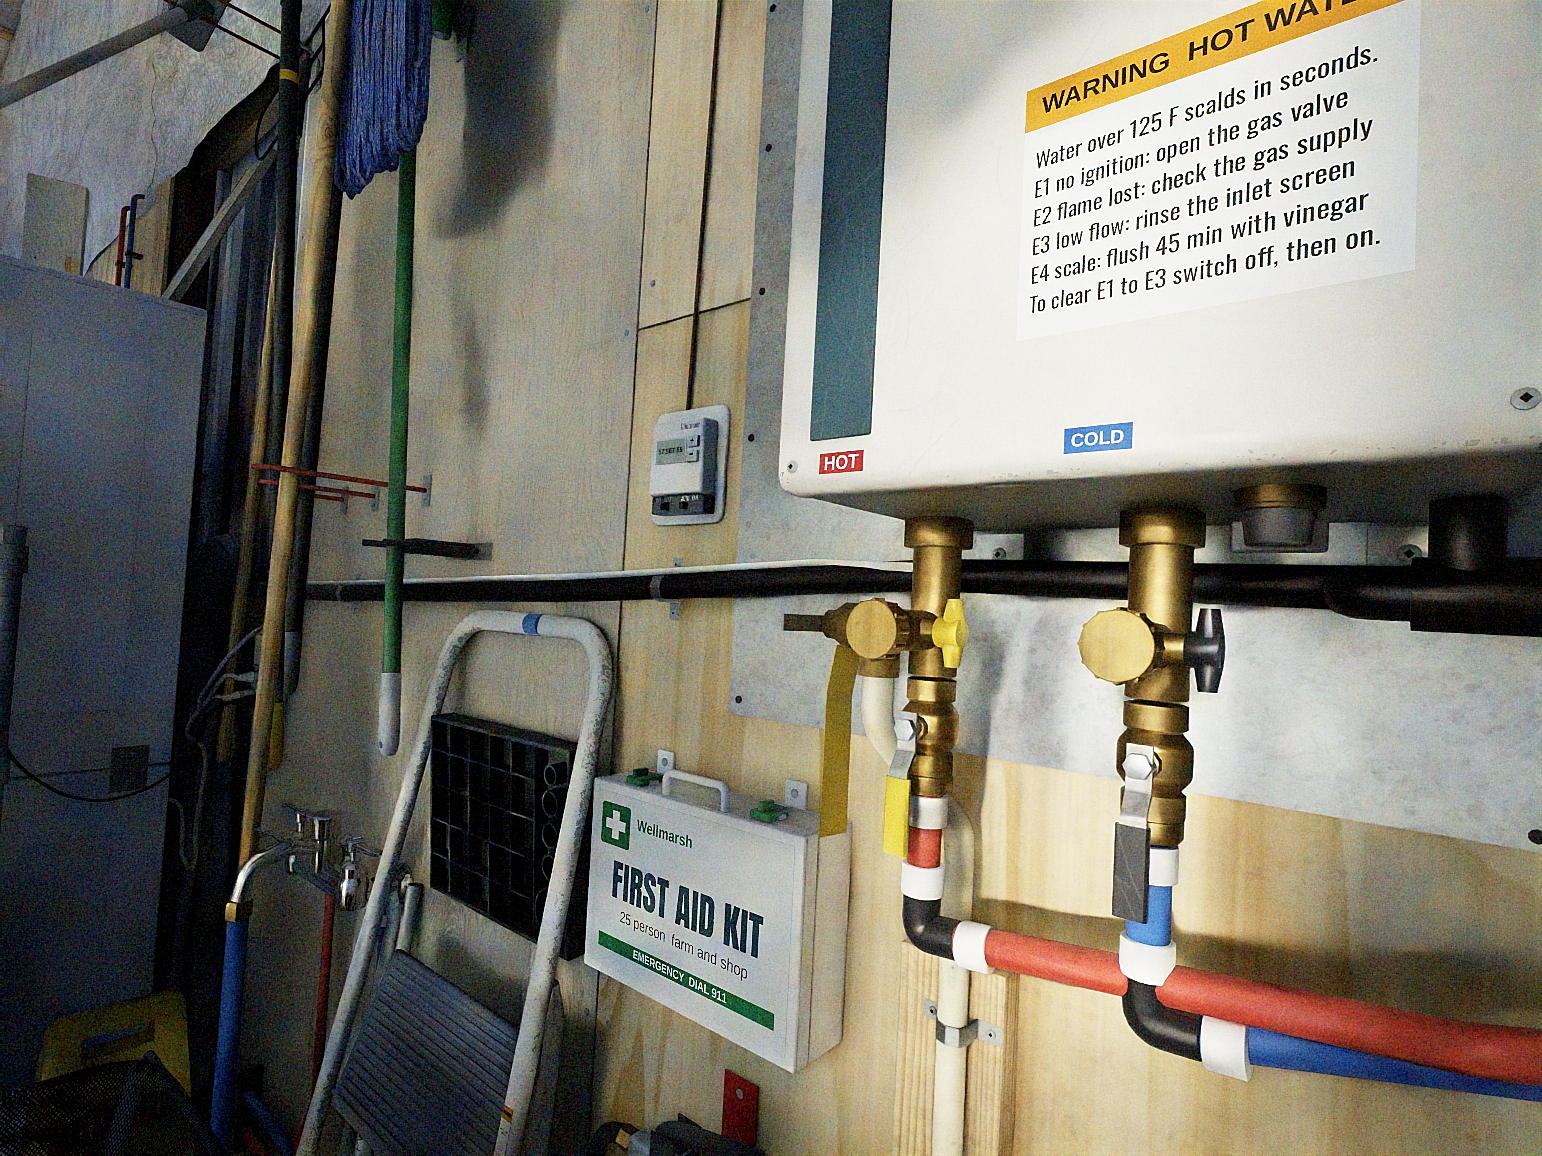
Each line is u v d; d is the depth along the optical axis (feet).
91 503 5.064
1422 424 0.935
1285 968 1.656
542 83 3.694
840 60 1.519
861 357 1.444
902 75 1.432
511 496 3.642
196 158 8.002
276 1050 4.949
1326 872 1.622
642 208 3.167
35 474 4.858
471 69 4.137
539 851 3.159
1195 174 1.106
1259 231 1.051
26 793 4.855
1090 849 1.920
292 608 4.477
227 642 7.173
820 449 1.497
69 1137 2.681
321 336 4.563
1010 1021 1.960
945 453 1.329
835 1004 2.297
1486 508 1.178
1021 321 1.256
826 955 2.257
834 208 1.505
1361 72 0.990
